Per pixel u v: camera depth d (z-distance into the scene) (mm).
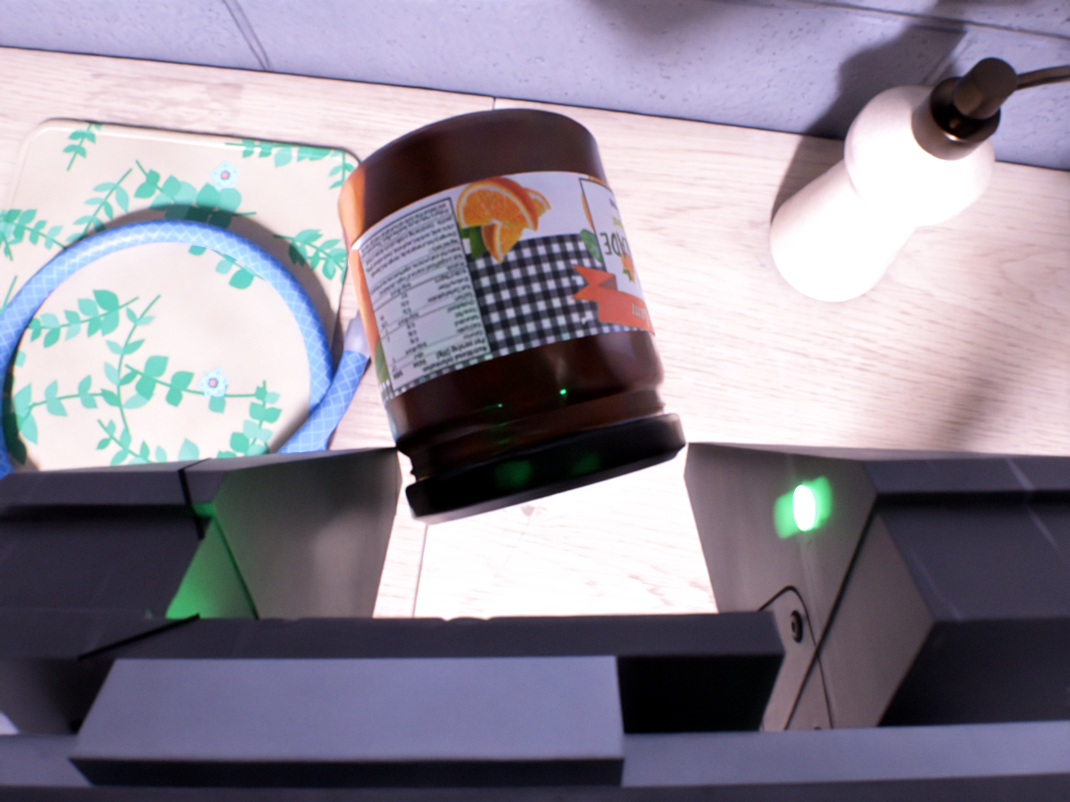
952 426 419
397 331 143
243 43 439
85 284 432
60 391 420
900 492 71
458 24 398
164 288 432
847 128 444
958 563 66
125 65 463
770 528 105
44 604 64
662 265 437
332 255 435
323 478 108
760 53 388
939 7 338
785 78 406
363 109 456
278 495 90
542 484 131
